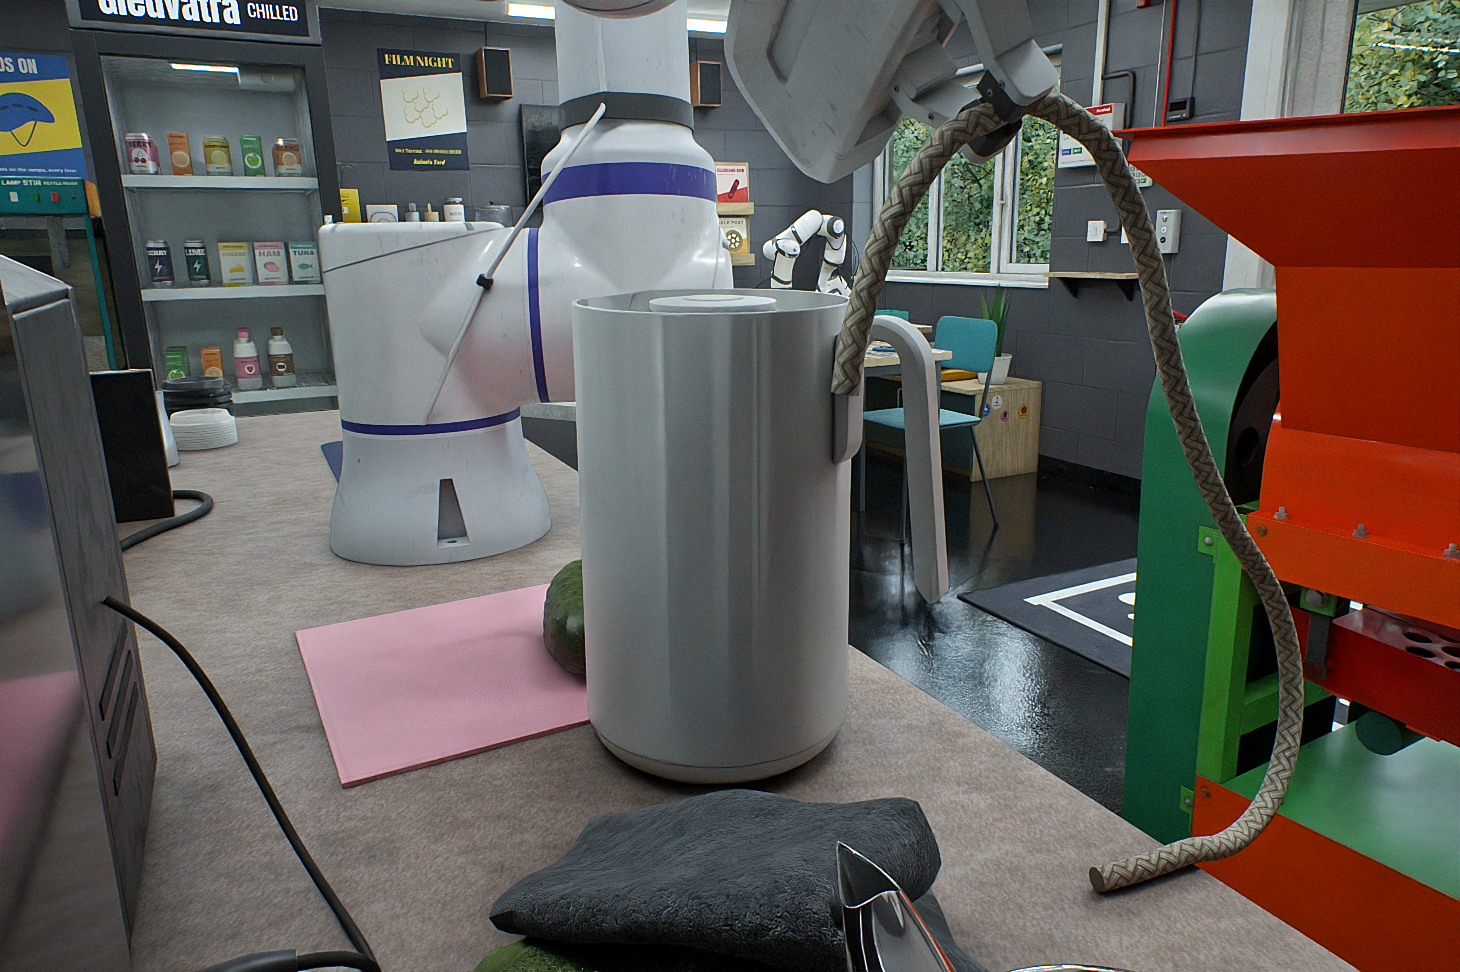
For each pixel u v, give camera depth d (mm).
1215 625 1469
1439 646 1458
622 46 832
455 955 385
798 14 388
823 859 322
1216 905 405
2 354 257
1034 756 2275
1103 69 4298
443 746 537
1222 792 1499
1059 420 4788
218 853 454
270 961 271
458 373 844
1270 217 1260
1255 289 1571
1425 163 1074
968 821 464
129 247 2649
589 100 839
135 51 2571
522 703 585
